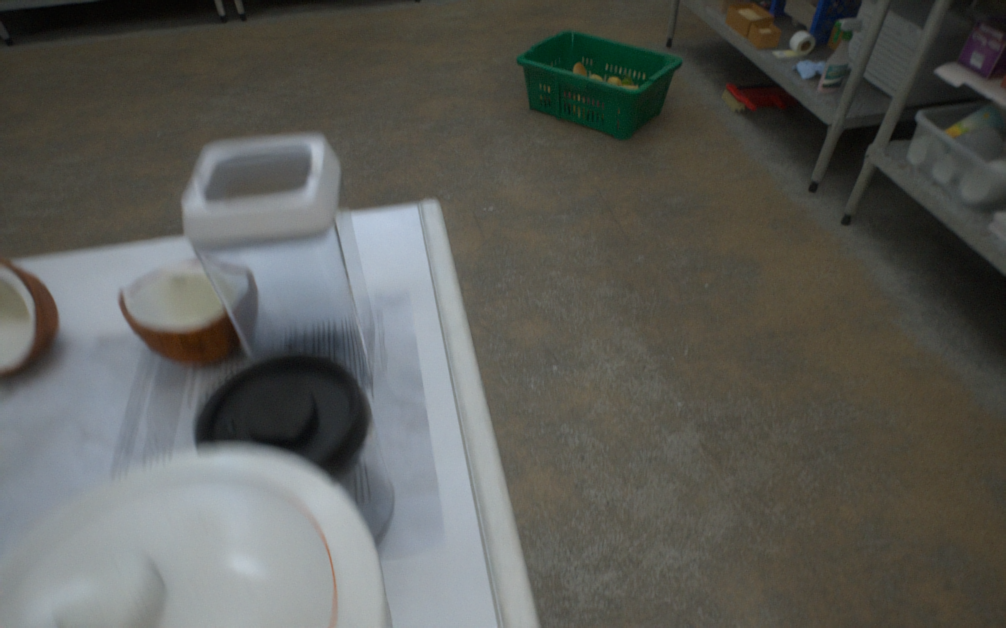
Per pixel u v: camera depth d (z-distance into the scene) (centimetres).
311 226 43.0
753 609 128.0
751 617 127.0
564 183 239.5
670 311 189.0
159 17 383.9
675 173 241.3
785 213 220.8
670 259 205.8
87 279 70.4
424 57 326.6
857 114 208.8
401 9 377.1
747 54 252.2
